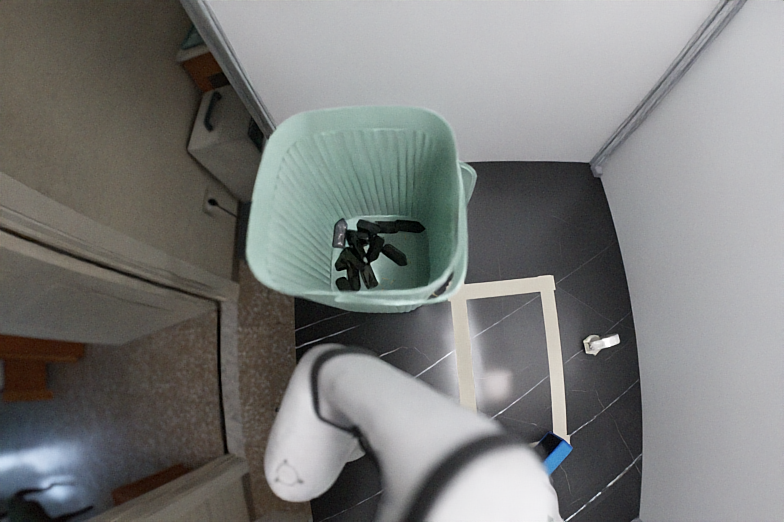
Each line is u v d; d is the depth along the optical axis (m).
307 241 0.435
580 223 0.595
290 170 0.360
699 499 0.308
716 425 0.311
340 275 0.566
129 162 0.745
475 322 0.554
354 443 0.374
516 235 0.590
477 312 0.558
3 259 0.408
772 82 0.180
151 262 0.858
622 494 0.466
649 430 0.474
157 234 0.904
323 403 0.258
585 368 0.530
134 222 0.788
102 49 0.529
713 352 0.337
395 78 0.395
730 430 0.282
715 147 0.300
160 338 1.423
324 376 0.229
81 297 0.767
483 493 0.107
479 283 0.570
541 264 0.577
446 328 0.553
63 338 0.977
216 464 1.115
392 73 0.386
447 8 0.286
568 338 0.544
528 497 0.107
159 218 0.915
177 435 1.303
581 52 0.337
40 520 0.777
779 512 0.166
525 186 0.615
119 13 0.544
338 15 0.284
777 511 0.169
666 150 0.404
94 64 0.517
